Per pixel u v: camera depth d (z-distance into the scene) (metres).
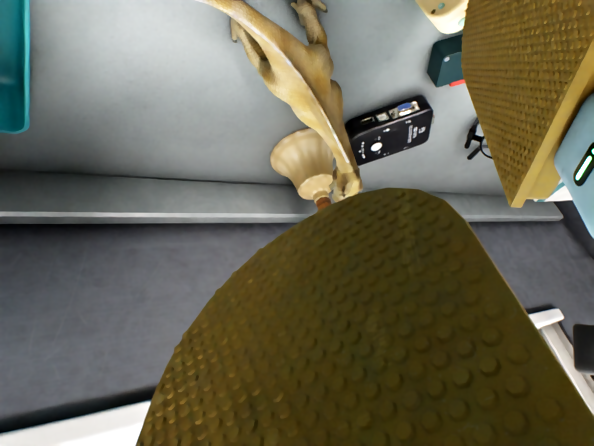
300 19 0.320
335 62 0.374
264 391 0.084
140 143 0.386
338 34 0.349
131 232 0.408
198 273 0.416
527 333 0.057
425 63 0.410
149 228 0.420
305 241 0.118
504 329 0.060
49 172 0.383
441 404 0.058
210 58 0.332
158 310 0.376
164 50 0.314
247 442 0.076
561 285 0.721
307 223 0.128
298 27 0.332
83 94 0.325
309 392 0.075
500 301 0.064
